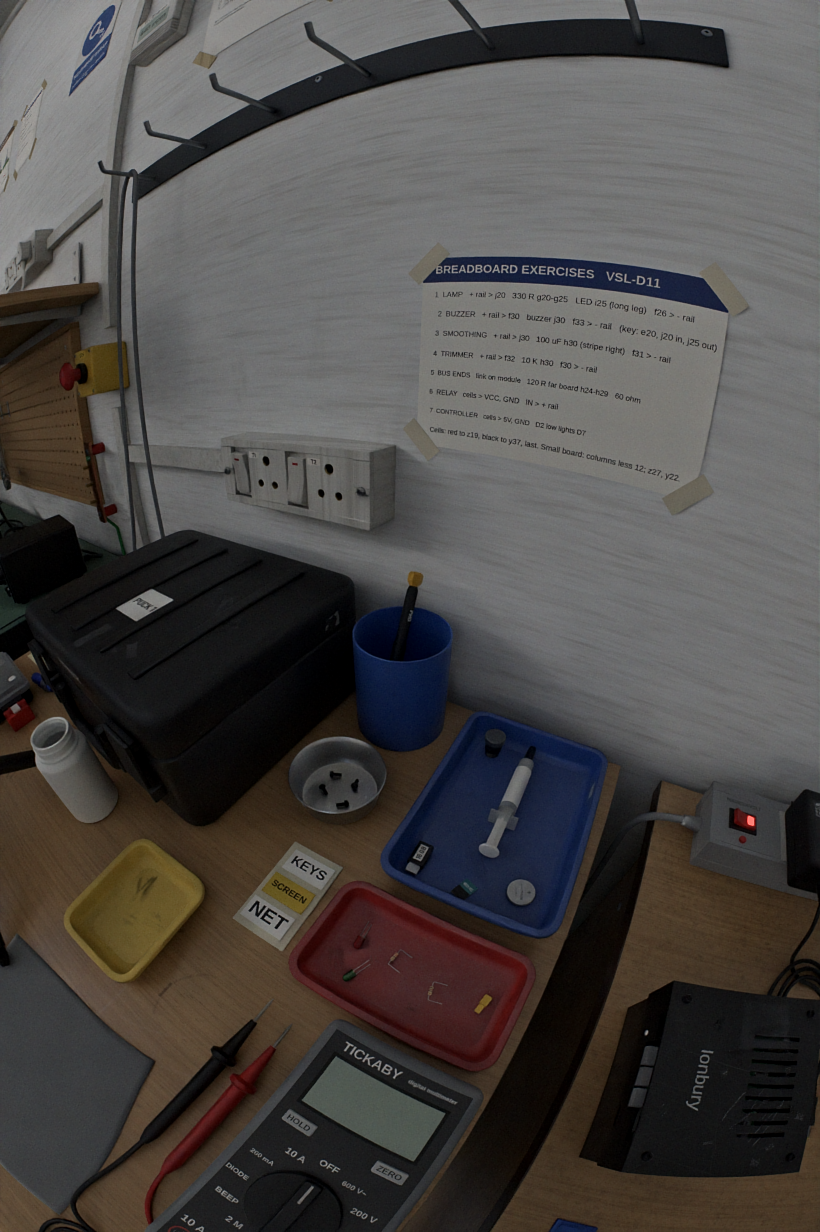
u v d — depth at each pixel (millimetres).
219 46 168
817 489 209
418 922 250
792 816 256
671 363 223
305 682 364
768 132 101
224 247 319
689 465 249
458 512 354
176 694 257
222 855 286
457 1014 202
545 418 283
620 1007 200
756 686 290
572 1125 139
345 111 202
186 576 387
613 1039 182
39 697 397
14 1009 145
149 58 177
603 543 307
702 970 211
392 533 396
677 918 248
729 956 215
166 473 525
